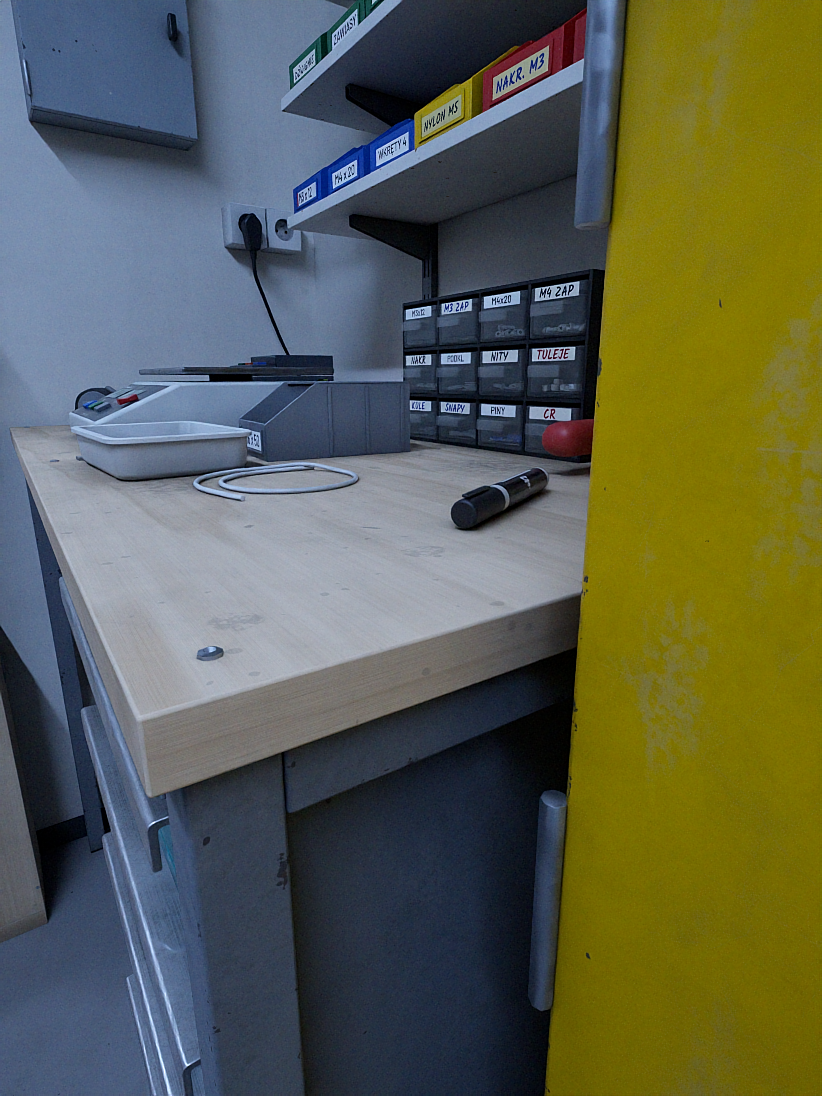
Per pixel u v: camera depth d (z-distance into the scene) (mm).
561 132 581
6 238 998
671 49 138
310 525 338
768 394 132
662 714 168
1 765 979
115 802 454
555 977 225
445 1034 321
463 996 322
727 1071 168
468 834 295
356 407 627
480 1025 337
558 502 397
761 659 142
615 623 176
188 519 354
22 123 978
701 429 146
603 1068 210
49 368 1070
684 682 160
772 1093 157
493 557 277
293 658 178
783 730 141
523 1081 377
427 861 283
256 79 1153
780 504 134
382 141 730
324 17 1116
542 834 209
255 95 1158
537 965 223
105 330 1105
